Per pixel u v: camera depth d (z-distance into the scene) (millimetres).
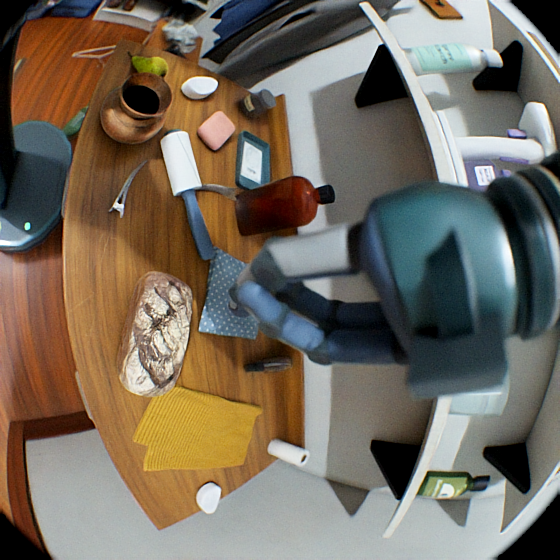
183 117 396
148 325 255
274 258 99
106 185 293
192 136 417
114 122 240
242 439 474
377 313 112
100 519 242
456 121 315
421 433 388
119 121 243
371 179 461
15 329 563
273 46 465
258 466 521
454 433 334
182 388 372
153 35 612
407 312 65
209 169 454
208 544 281
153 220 364
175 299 290
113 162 298
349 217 501
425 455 214
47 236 667
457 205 52
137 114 238
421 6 236
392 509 346
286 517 397
